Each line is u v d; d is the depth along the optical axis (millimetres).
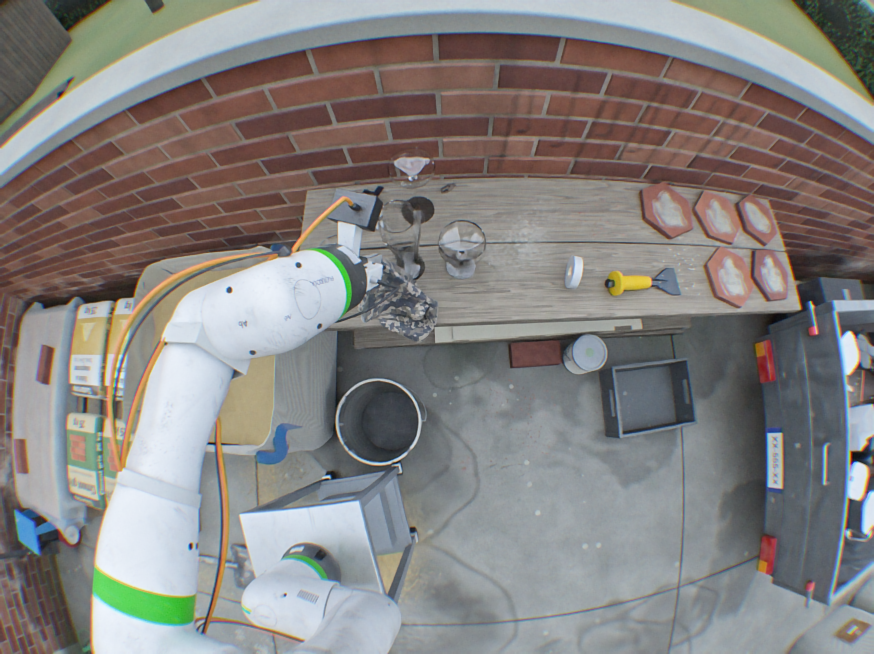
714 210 880
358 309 845
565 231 890
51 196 707
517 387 1595
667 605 1284
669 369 1568
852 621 782
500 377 1609
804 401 906
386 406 1589
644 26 457
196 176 826
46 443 1258
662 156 815
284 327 347
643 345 1619
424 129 765
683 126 695
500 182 930
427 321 824
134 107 542
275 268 360
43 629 892
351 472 1526
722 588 1271
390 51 553
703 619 1232
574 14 459
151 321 1215
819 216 951
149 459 297
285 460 1543
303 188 957
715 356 1588
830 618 981
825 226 1011
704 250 869
